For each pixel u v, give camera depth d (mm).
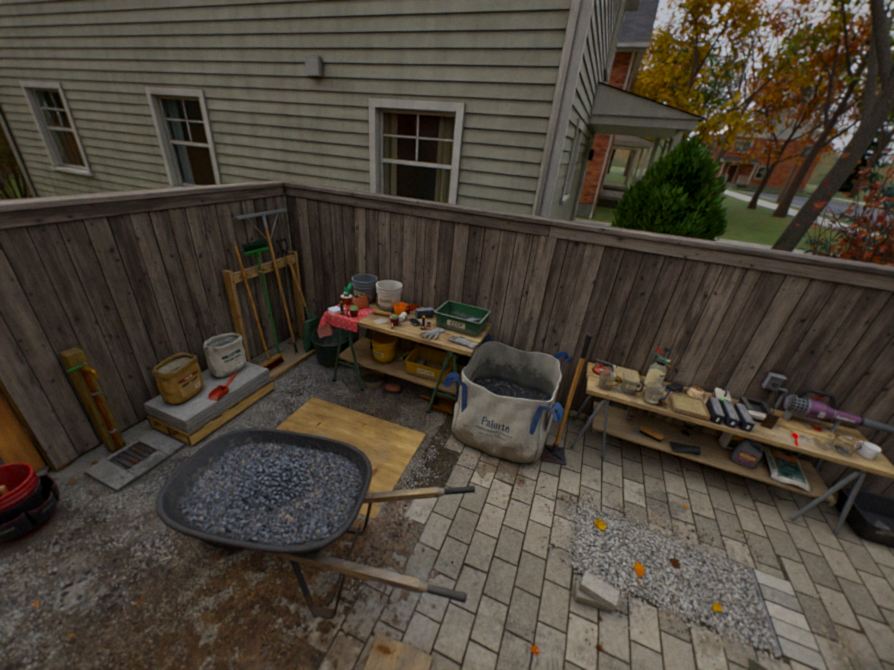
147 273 2800
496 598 2090
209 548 2213
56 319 2364
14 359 2226
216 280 3347
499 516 2556
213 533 1668
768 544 2525
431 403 3396
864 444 2465
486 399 2809
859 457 2433
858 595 2263
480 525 2485
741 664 1902
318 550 1751
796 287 2509
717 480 3002
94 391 2524
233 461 2015
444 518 2509
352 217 3630
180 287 3058
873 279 2328
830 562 2443
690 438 3027
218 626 1872
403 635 1905
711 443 2993
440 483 2770
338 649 1830
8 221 2053
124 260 2635
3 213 2028
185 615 1900
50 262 2270
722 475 3061
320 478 1943
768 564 2398
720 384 2958
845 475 2881
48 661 1705
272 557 2193
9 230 2076
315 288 4212
